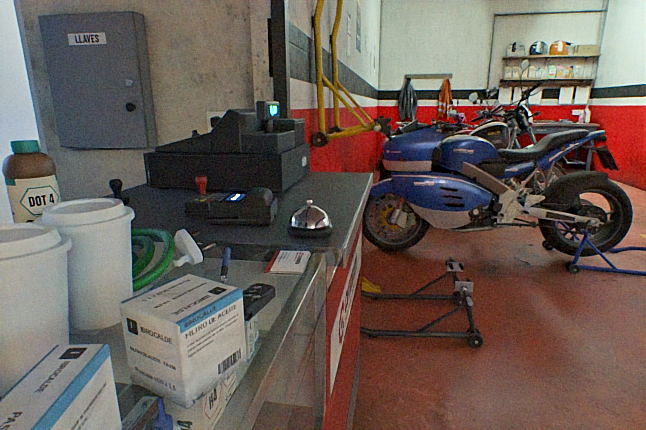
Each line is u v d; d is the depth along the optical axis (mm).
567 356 1971
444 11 7444
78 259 406
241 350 370
